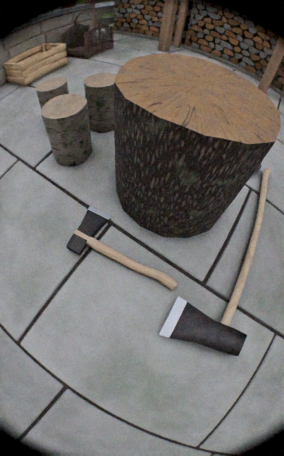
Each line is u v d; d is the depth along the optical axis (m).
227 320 0.598
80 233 0.683
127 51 1.378
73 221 0.730
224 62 1.468
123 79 0.389
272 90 1.380
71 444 0.417
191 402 0.522
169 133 0.359
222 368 0.572
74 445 0.417
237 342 0.557
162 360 0.579
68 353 0.564
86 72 1.166
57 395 0.503
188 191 0.485
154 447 0.439
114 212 0.754
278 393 0.520
